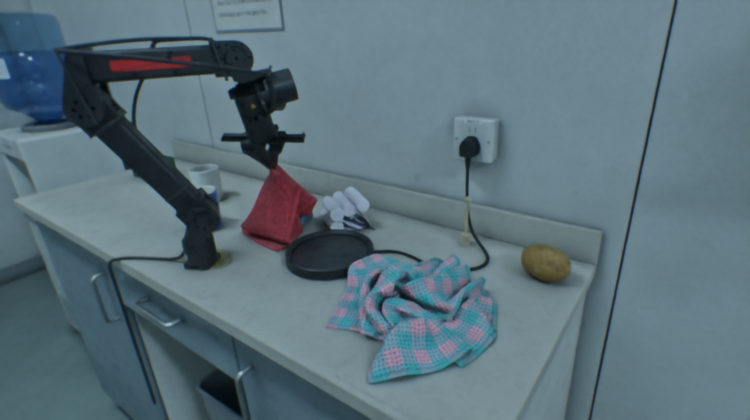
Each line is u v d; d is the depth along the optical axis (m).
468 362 0.596
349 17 0.982
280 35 1.129
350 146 1.116
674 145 0.697
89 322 1.373
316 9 1.030
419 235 0.969
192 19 1.324
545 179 0.841
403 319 0.656
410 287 0.684
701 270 0.736
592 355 0.911
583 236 0.819
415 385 0.564
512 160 0.868
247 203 1.188
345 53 1.024
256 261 0.884
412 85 0.946
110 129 0.720
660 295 0.789
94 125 0.696
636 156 0.735
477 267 0.821
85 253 1.143
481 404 0.532
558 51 0.750
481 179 0.924
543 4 0.739
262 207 0.938
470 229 0.912
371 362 0.605
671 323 0.794
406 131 0.997
